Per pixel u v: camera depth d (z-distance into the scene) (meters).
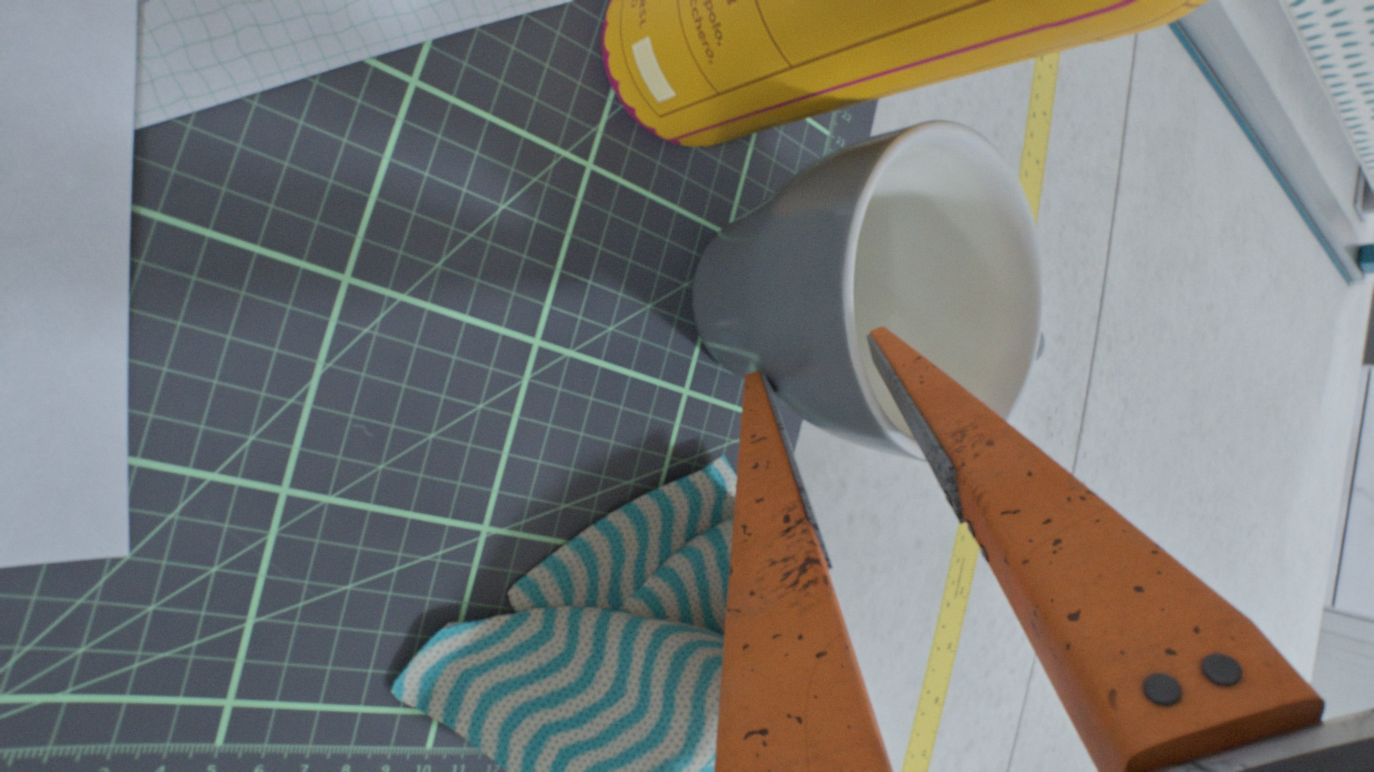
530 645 0.193
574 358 0.200
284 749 0.163
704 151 0.220
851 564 0.277
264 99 0.151
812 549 0.131
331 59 0.157
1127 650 0.094
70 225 0.132
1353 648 2.097
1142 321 0.419
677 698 0.182
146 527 0.144
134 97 0.136
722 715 0.110
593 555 0.207
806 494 0.144
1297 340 0.634
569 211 0.196
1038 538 0.114
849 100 0.162
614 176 0.203
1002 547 0.118
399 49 0.166
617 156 0.203
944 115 0.291
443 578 0.183
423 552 0.180
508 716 0.190
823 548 0.143
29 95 0.127
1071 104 0.352
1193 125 0.450
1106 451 0.402
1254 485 0.586
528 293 0.191
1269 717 0.083
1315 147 0.626
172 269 0.143
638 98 0.191
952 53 0.131
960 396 0.150
